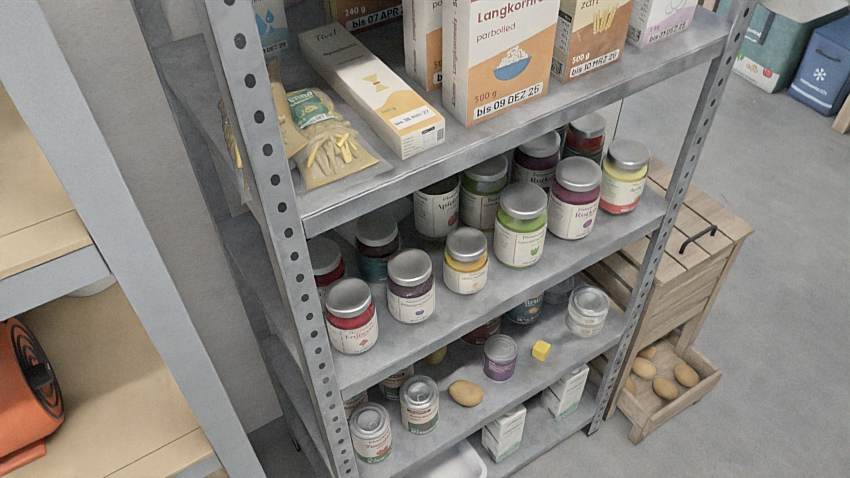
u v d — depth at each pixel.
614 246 1.165
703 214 1.534
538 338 1.470
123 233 0.532
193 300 1.323
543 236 1.072
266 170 0.626
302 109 0.752
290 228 0.692
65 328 0.924
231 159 0.765
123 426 0.820
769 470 1.766
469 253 1.008
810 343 2.036
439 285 1.092
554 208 1.111
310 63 0.894
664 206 1.209
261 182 0.632
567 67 0.836
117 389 0.856
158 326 0.617
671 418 1.873
